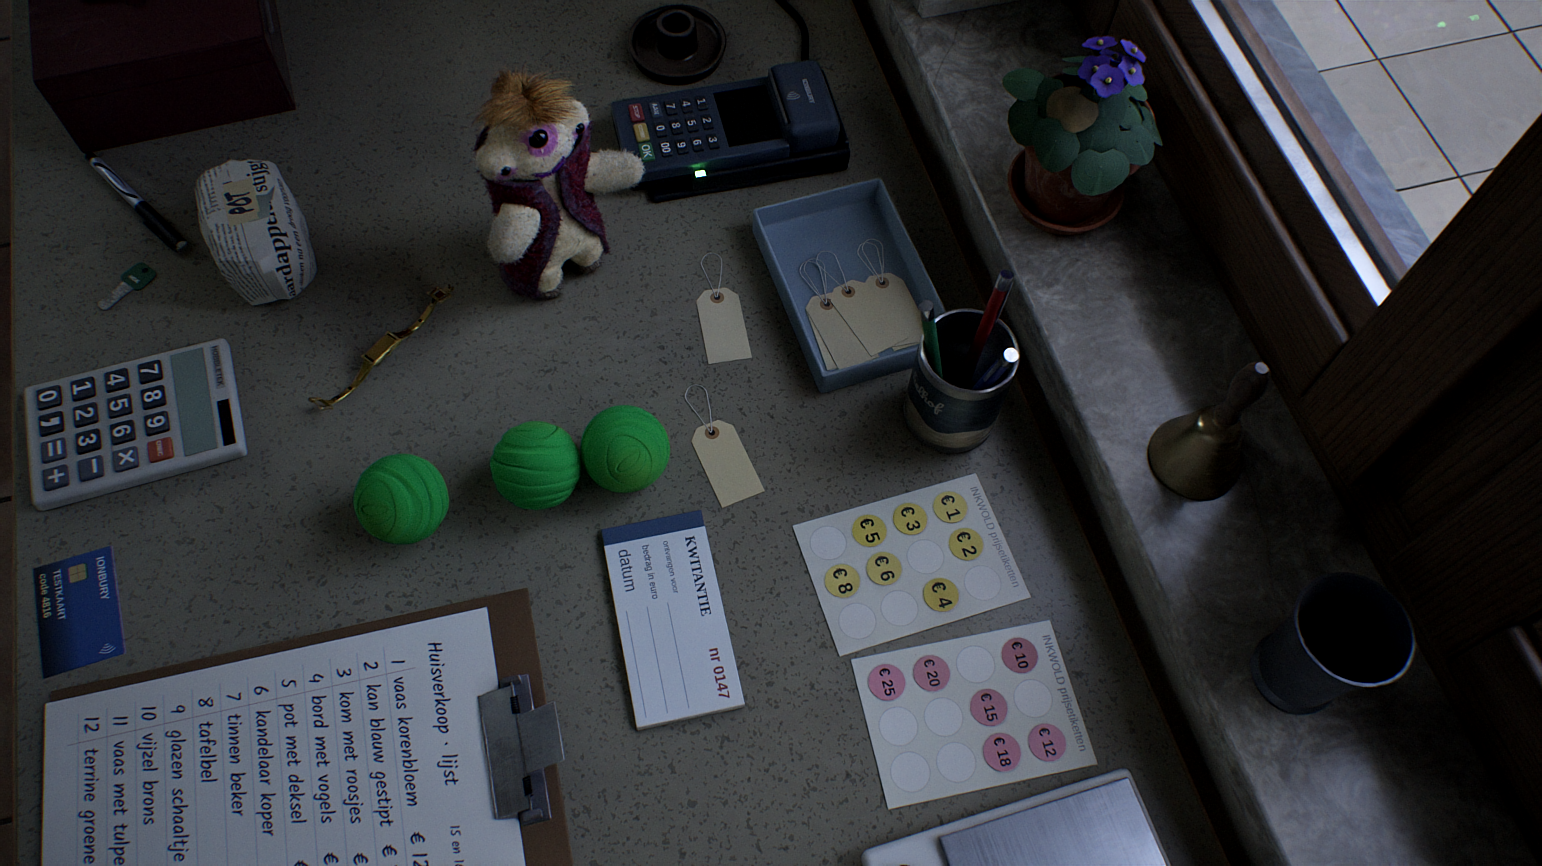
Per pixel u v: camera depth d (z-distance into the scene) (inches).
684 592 34.63
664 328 39.05
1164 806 32.58
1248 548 32.95
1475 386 27.73
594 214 37.28
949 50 41.12
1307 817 29.67
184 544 35.06
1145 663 36.04
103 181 40.99
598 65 44.20
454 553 35.23
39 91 42.71
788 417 37.70
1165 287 36.88
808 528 35.93
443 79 43.63
